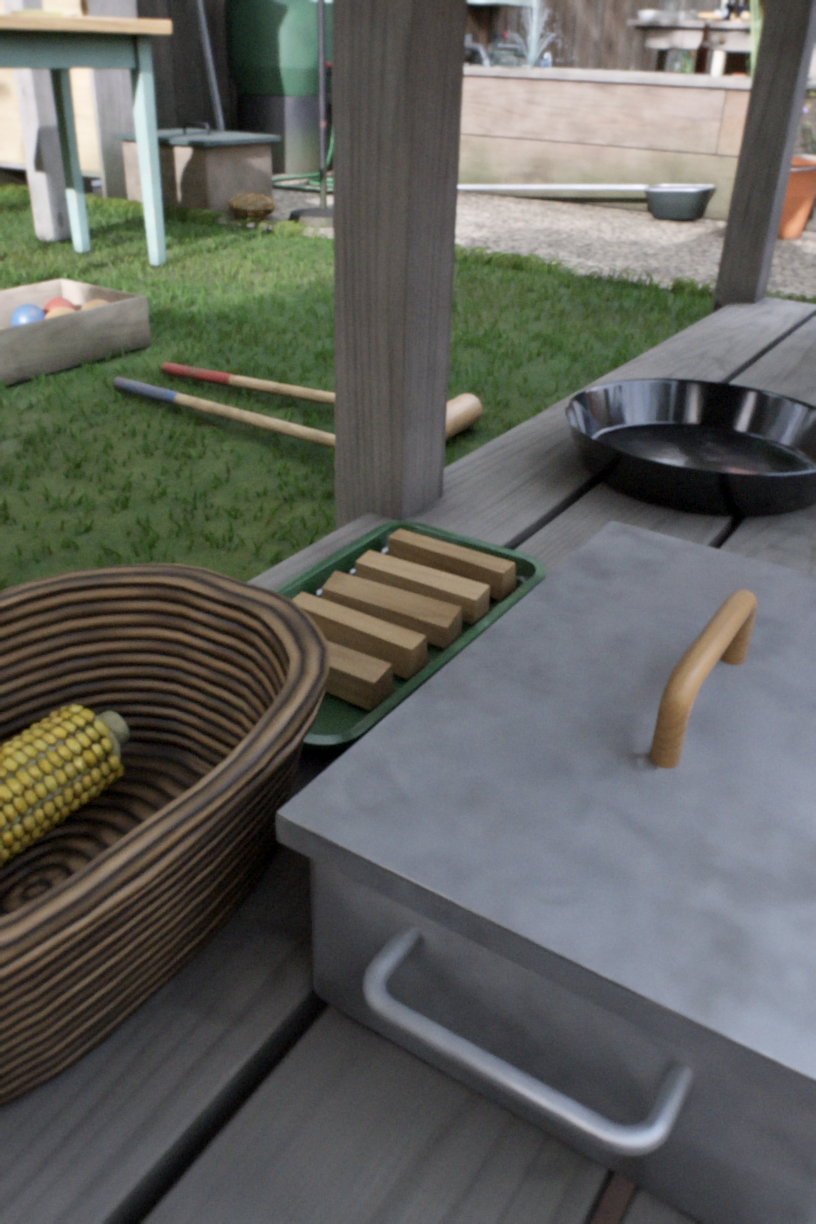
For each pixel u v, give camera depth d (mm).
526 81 4048
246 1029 387
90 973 342
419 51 642
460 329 2139
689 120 3770
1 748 455
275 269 2710
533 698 416
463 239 3257
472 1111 360
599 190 4072
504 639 457
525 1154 346
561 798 361
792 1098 270
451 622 630
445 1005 352
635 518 830
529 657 444
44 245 2907
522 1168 342
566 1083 332
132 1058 374
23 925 301
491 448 966
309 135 4765
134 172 3582
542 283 2594
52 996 329
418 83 651
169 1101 359
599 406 999
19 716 492
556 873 327
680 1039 285
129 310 1922
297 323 2205
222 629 489
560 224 3622
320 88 3266
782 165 1487
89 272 2634
